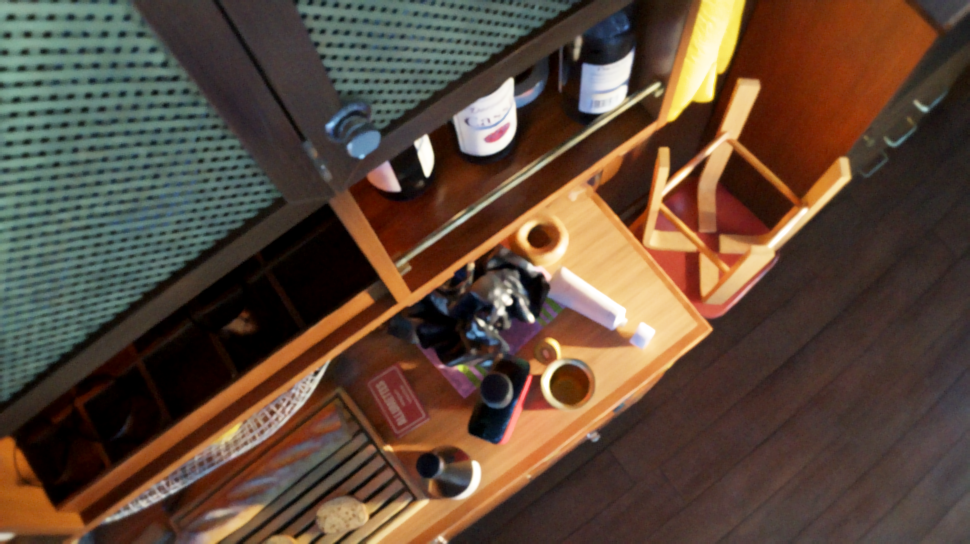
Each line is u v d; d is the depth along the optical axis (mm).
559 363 1095
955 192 2130
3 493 635
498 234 817
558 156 840
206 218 430
